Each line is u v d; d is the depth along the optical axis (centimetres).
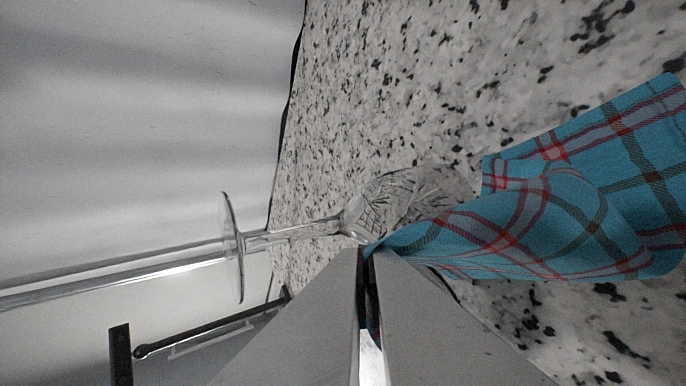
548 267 12.6
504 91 18.0
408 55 24.7
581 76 14.6
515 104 17.6
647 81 12.5
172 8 34.0
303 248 53.2
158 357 112.7
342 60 33.8
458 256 11.9
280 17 39.8
